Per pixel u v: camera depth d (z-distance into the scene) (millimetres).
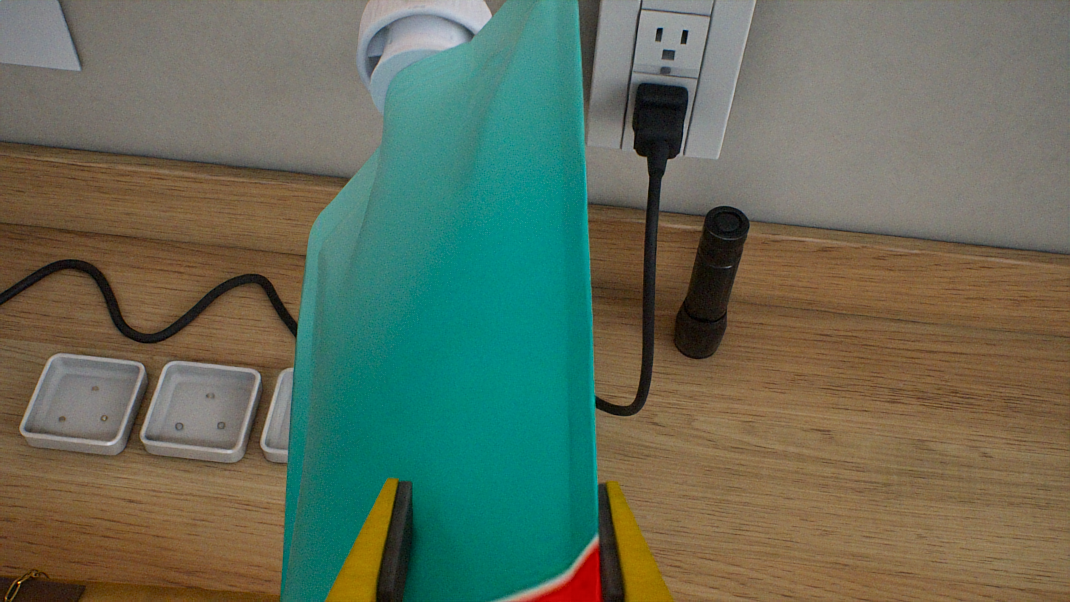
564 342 188
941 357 786
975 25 622
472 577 171
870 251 751
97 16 679
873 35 633
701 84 616
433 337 203
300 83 704
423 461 188
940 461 740
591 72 674
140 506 699
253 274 795
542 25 227
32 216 810
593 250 778
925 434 751
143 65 706
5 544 681
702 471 728
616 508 170
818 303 797
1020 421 759
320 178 762
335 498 204
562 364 186
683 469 729
